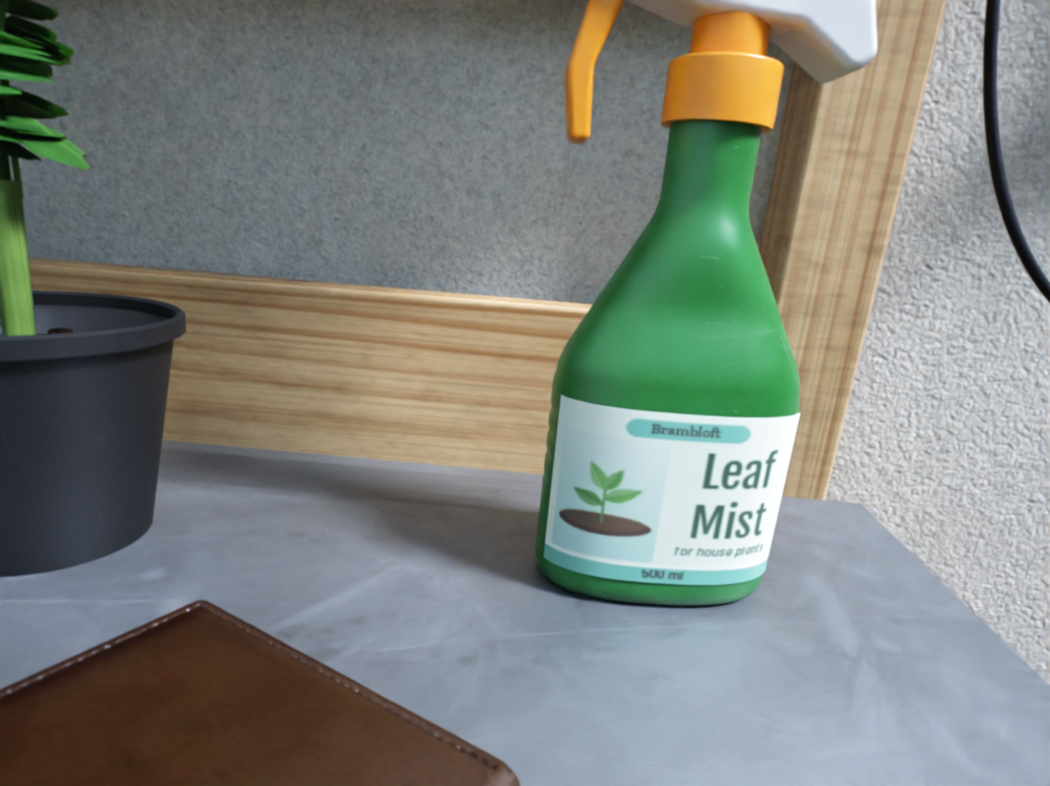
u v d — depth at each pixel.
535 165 0.353
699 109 0.194
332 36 0.339
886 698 0.196
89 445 0.216
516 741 0.168
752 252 0.207
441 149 0.353
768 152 0.345
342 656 0.195
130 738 0.143
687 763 0.166
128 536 0.243
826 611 0.239
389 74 0.343
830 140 0.293
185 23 0.341
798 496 0.344
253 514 0.277
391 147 0.354
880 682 0.203
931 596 0.255
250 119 0.353
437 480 0.327
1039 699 0.201
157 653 0.170
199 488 0.297
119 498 0.233
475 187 0.358
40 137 0.209
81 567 0.229
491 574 0.246
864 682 0.202
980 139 0.339
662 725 0.178
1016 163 0.341
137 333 0.213
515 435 0.340
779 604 0.241
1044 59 0.327
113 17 0.342
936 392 0.378
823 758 0.171
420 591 0.231
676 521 0.220
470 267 0.370
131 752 0.140
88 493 0.222
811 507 0.331
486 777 0.142
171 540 0.251
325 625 0.208
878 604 0.247
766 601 0.243
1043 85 0.330
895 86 0.286
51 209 0.372
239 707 0.155
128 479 0.234
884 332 0.370
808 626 0.229
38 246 0.379
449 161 0.354
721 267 0.203
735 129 0.196
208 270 0.378
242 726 0.149
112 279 0.327
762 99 0.193
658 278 0.206
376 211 0.364
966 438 0.386
